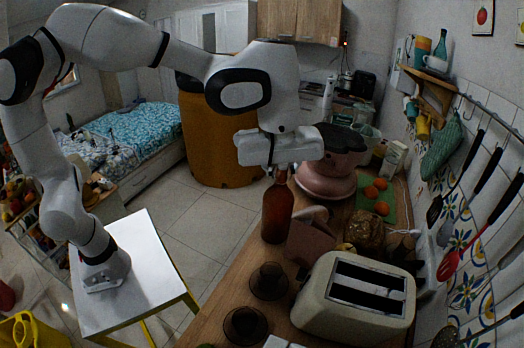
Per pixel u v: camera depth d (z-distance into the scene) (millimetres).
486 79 297
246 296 519
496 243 213
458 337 168
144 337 980
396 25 1589
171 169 2425
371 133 930
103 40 210
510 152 212
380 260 584
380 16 1663
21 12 1173
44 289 1047
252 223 1802
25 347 397
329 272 383
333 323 328
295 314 413
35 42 153
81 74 3369
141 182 2025
